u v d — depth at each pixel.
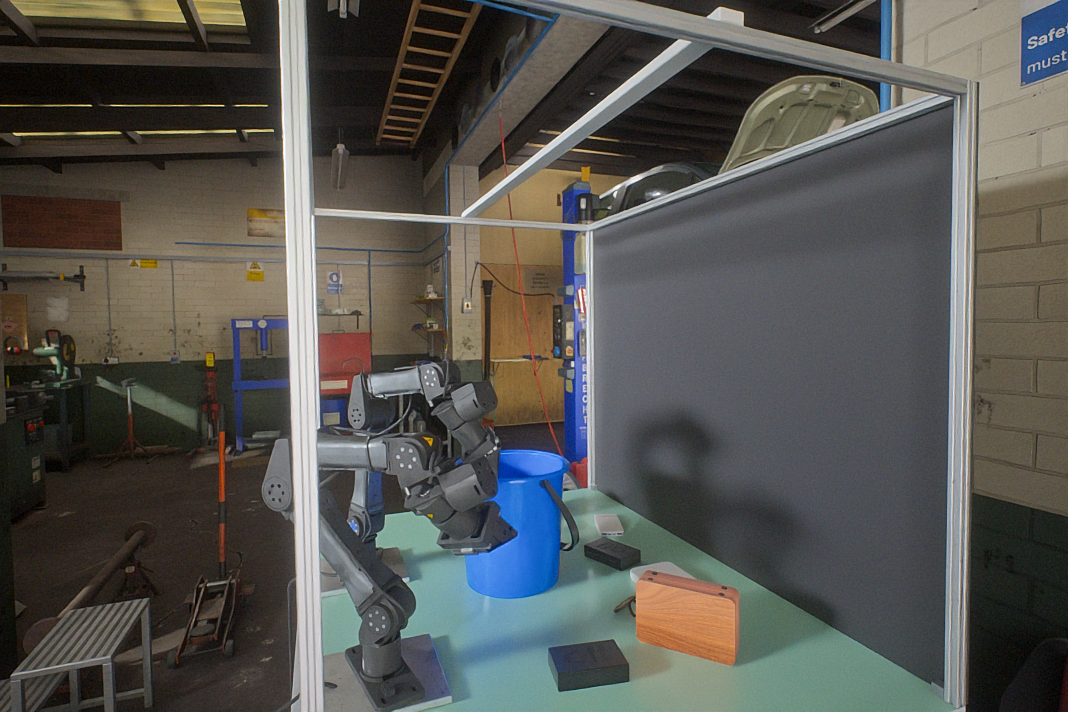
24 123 4.514
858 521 0.999
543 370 8.457
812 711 0.829
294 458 0.481
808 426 1.096
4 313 6.085
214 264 6.853
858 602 1.003
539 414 8.456
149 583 3.076
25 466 4.404
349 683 0.888
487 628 1.067
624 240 1.733
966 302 0.809
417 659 0.950
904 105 0.882
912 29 1.319
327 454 0.893
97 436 6.479
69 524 4.276
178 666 2.457
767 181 1.179
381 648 0.878
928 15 1.283
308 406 0.484
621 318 1.763
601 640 1.022
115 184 6.465
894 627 0.940
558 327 5.113
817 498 1.080
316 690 0.494
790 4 4.311
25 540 3.960
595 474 1.958
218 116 5.006
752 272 1.227
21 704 1.717
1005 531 1.163
